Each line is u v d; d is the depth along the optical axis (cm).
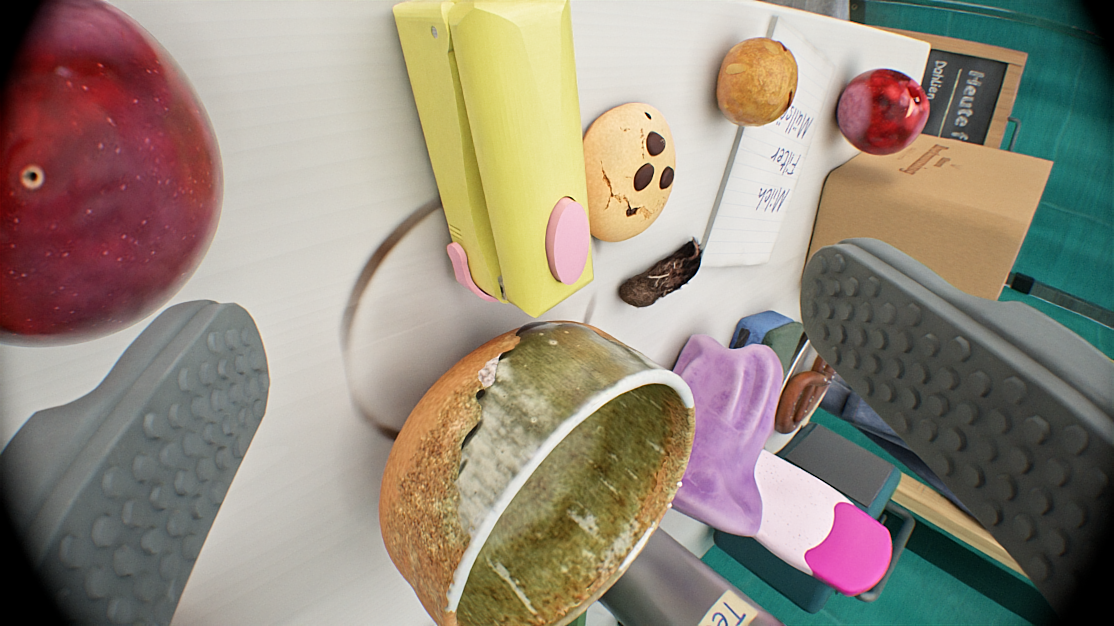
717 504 27.9
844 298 7.9
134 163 6.9
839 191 40.8
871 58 39.7
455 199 16.2
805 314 9.1
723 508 27.8
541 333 18.2
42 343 7.4
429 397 17.1
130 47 7.0
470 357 17.7
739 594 35.5
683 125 25.6
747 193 32.3
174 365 5.6
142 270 7.6
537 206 14.6
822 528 37.8
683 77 24.1
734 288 37.5
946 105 135.9
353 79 14.1
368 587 22.7
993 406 5.3
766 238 37.0
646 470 24.0
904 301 6.7
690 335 35.4
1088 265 158.1
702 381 32.0
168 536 5.0
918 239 37.3
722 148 28.9
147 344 5.9
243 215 13.5
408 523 15.8
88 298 7.1
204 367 6.2
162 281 8.2
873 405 7.5
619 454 25.0
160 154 7.3
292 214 14.4
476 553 14.0
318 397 17.3
